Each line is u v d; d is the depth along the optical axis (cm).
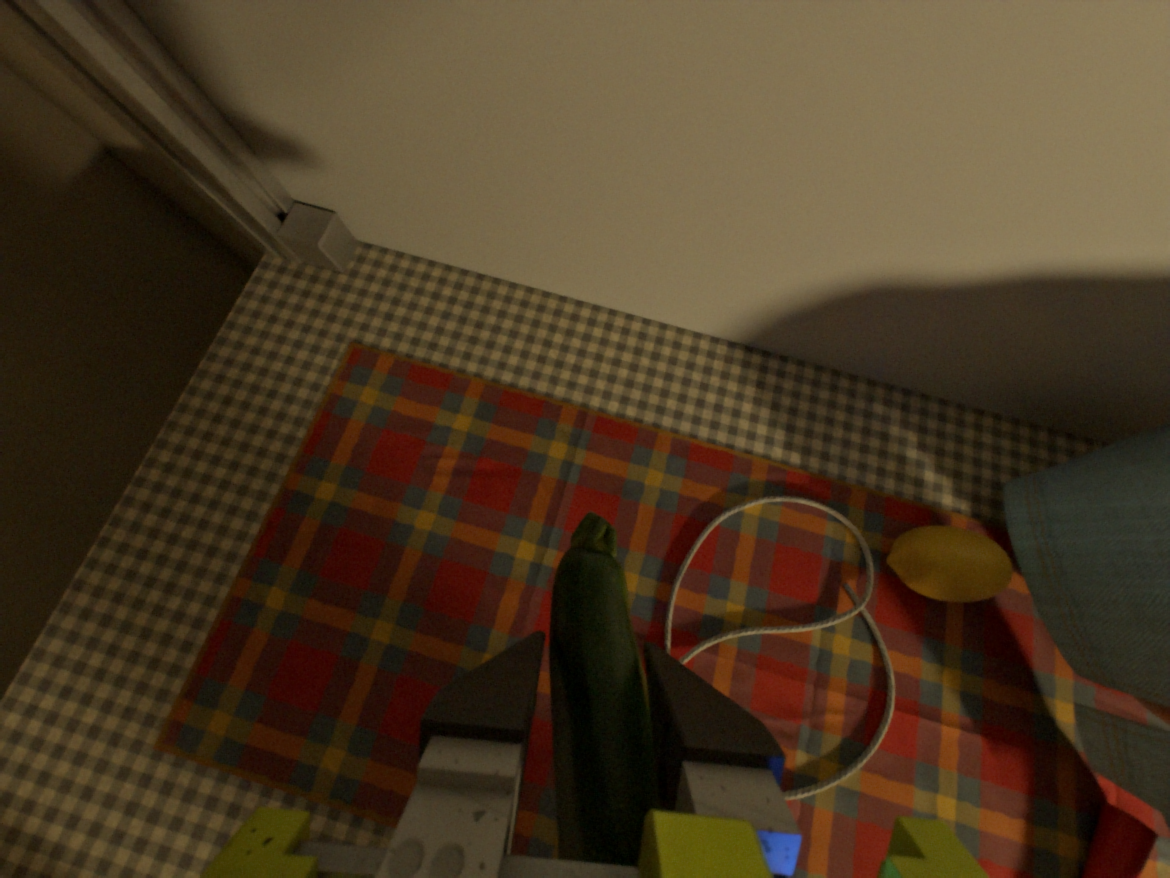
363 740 26.4
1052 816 26.5
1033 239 19.2
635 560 29.8
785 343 32.8
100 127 43.2
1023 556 25.4
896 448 32.8
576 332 34.6
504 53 17.9
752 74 16.1
